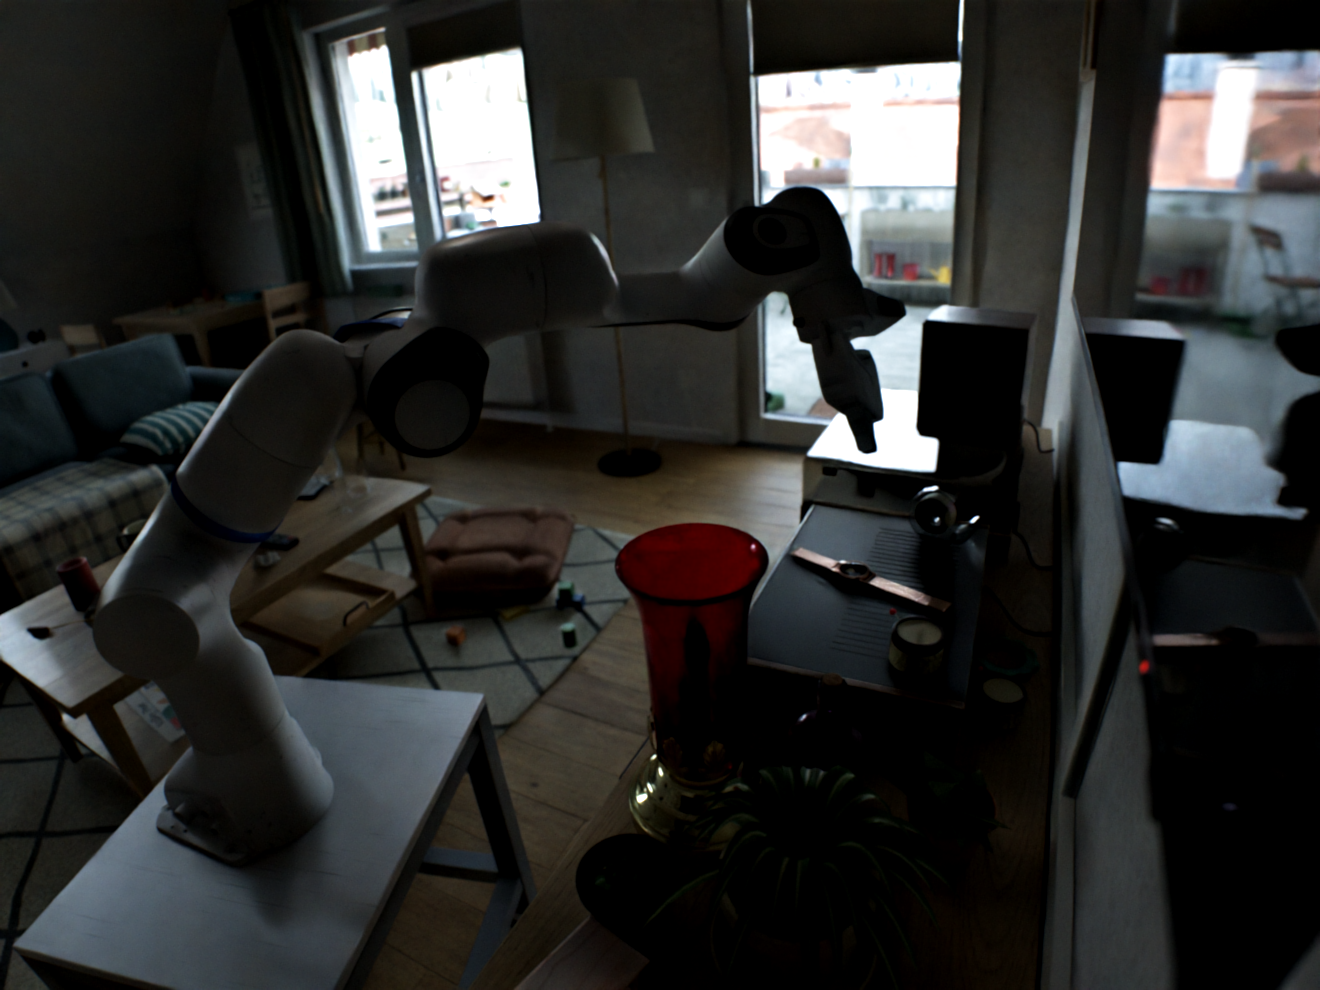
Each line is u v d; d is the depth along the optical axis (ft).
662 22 8.734
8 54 9.448
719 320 2.843
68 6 9.650
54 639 4.663
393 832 2.579
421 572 6.924
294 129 11.197
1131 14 1.627
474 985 1.910
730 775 2.316
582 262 2.212
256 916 2.247
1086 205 2.625
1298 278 0.515
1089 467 3.339
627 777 2.630
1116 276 1.612
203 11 11.468
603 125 8.068
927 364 5.058
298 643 6.056
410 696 3.305
